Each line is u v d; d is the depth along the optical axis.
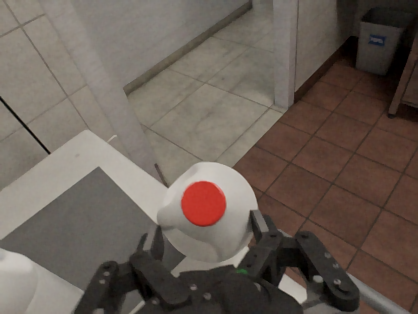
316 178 1.508
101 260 0.471
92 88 0.824
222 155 1.733
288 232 1.343
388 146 1.555
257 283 0.142
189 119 2.006
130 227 0.503
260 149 1.709
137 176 0.579
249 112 1.941
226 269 0.156
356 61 2.003
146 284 0.158
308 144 1.668
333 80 2.002
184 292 0.131
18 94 0.681
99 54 0.925
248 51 2.454
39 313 0.316
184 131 1.934
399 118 1.670
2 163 0.720
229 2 2.761
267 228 0.190
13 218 0.565
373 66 1.935
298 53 1.650
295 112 1.861
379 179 1.435
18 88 0.675
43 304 0.321
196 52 2.603
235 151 1.735
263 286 0.139
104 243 0.491
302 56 1.704
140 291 0.177
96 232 0.509
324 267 0.143
